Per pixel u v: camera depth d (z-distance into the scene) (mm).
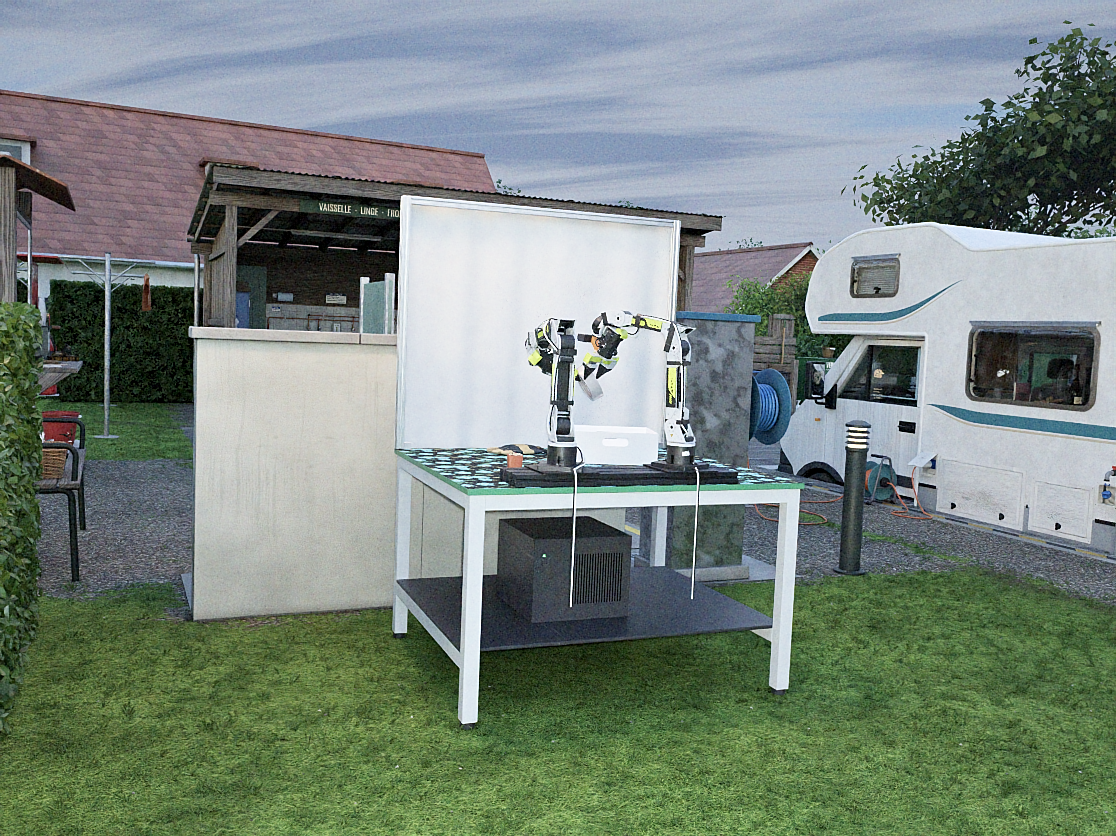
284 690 3369
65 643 3756
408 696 3362
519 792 2692
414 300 3969
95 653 3658
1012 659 4054
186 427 11490
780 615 3499
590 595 3513
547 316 4180
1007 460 7194
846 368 8988
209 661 3624
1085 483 6617
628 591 3567
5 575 2930
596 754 2959
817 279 9147
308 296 15010
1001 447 7243
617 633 3364
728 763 2935
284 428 4174
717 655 3943
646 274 4335
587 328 4258
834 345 19232
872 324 8480
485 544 4582
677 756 2969
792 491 3470
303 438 4210
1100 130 24624
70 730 2971
